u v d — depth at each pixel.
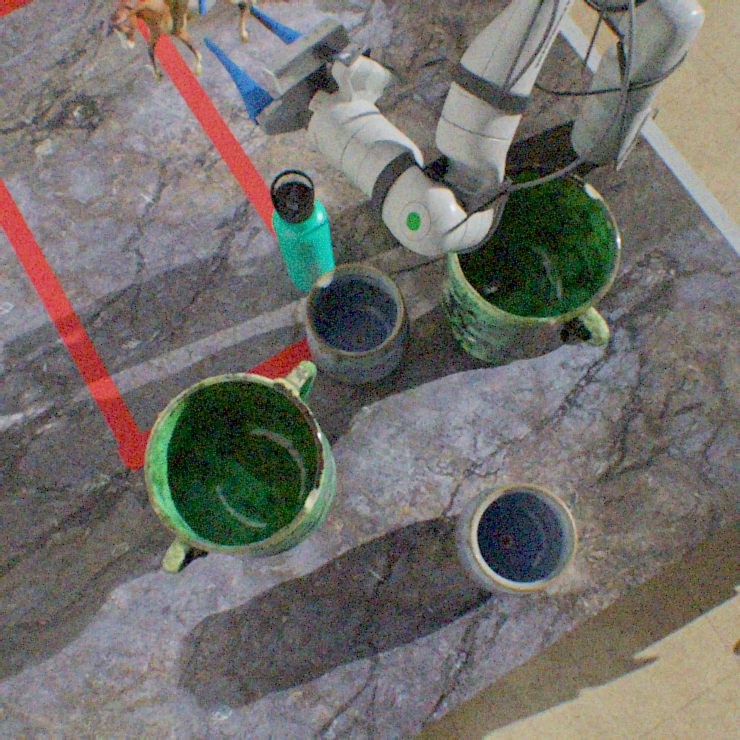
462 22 1.346
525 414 1.185
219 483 1.047
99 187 1.290
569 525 0.987
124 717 1.098
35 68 1.345
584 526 1.144
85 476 1.179
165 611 1.130
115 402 1.204
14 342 1.231
